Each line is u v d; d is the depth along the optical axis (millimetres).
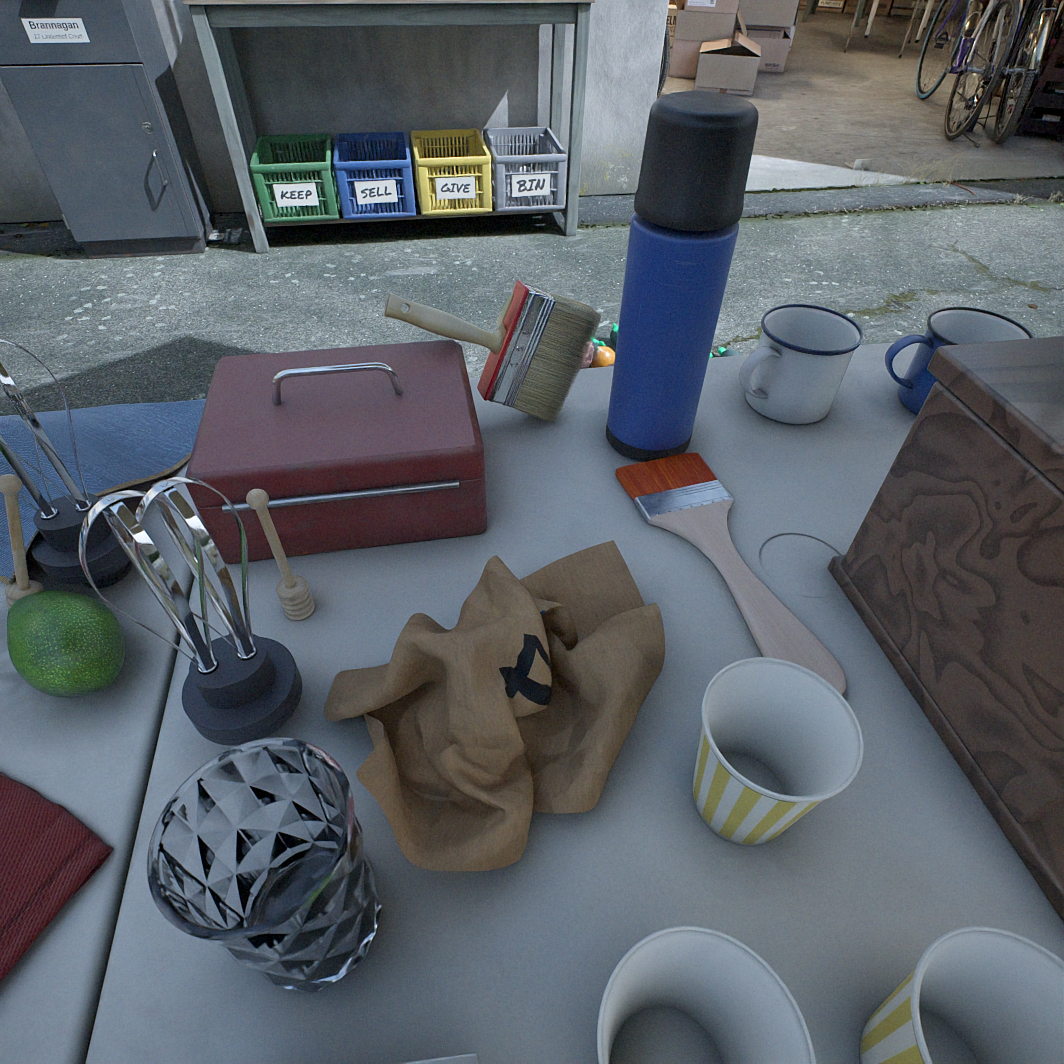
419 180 2556
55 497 483
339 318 2270
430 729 375
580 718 387
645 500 540
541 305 550
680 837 360
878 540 437
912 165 3561
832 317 621
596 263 2620
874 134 3968
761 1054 256
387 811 315
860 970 318
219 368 525
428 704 385
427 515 492
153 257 2584
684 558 505
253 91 2630
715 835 361
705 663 439
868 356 720
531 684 361
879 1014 281
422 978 312
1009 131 3653
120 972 312
